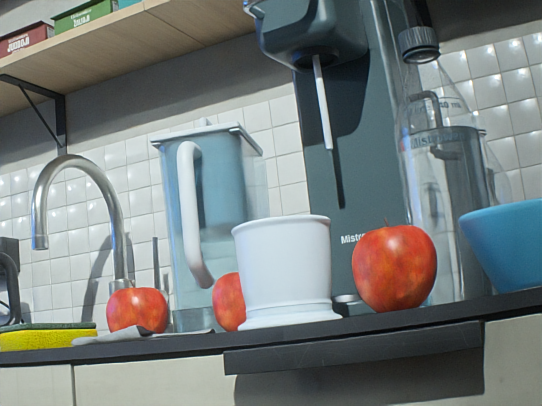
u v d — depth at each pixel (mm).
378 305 558
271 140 1234
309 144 873
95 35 1267
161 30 1262
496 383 461
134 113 1425
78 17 1363
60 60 1362
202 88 1339
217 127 895
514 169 978
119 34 1269
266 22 800
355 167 828
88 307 1423
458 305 485
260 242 614
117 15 1217
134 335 709
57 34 1391
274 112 1236
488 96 1012
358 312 687
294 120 1212
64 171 1505
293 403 556
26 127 1595
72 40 1281
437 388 488
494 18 1020
